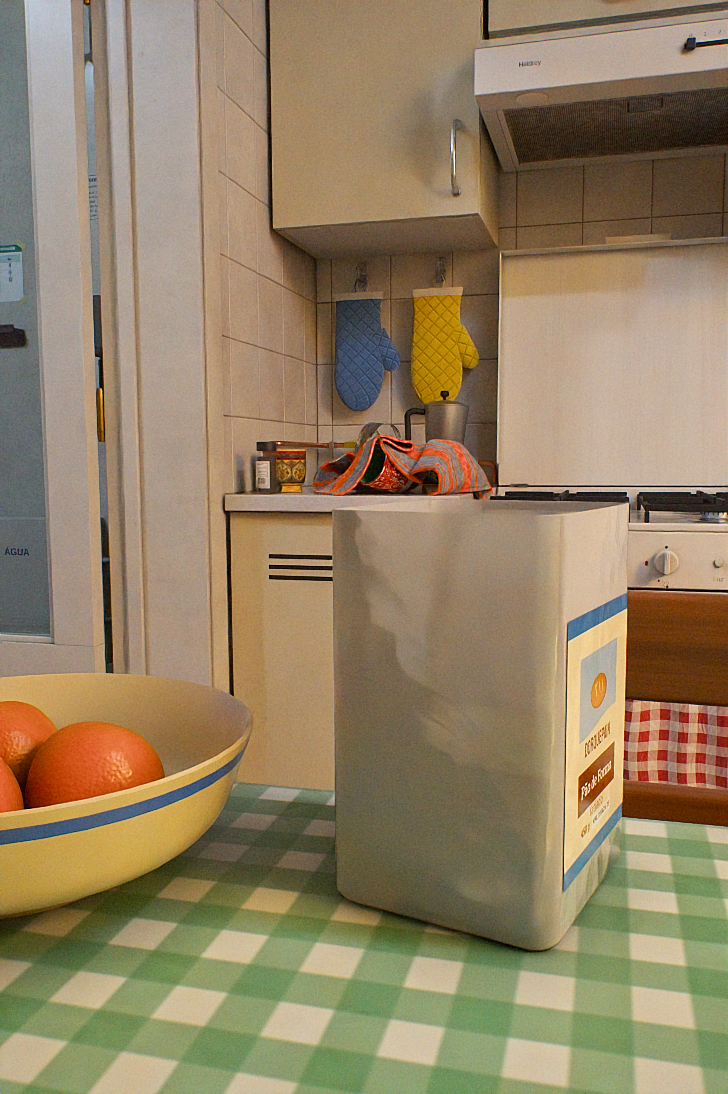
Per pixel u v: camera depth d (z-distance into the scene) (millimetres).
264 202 1928
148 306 1667
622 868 483
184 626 1713
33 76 1629
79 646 1722
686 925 425
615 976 383
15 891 381
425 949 405
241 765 1798
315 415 2289
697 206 2027
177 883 469
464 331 2143
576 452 2084
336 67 1871
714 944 408
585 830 426
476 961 395
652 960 395
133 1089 316
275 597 1744
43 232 1655
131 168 1648
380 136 1862
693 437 2018
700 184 2020
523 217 2124
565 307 2074
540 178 2106
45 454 1706
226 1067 327
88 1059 332
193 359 1655
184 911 440
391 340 2234
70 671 1732
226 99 1729
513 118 1788
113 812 388
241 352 1825
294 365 2130
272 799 585
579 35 1611
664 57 1575
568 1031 346
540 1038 342
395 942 411
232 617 1771
